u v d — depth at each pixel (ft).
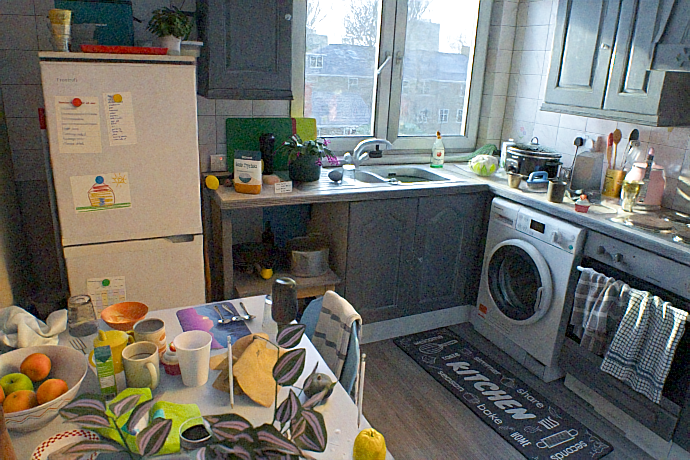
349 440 3.292
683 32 6.038
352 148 10.053
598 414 7.333
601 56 7.572
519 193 8.301
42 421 3.101
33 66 7.082
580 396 7.740
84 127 5.817
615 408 7.072
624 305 6.435
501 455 6.462
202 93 7.750
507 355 8.862
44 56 5.419
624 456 6.483
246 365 3.701
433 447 6.567
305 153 8.008
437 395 7.664
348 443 3.271
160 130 6.206
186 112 6.276
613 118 7.482
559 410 7.360
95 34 6.484
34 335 4.066
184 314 4.832
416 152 10.831
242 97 7.523
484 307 9.268
